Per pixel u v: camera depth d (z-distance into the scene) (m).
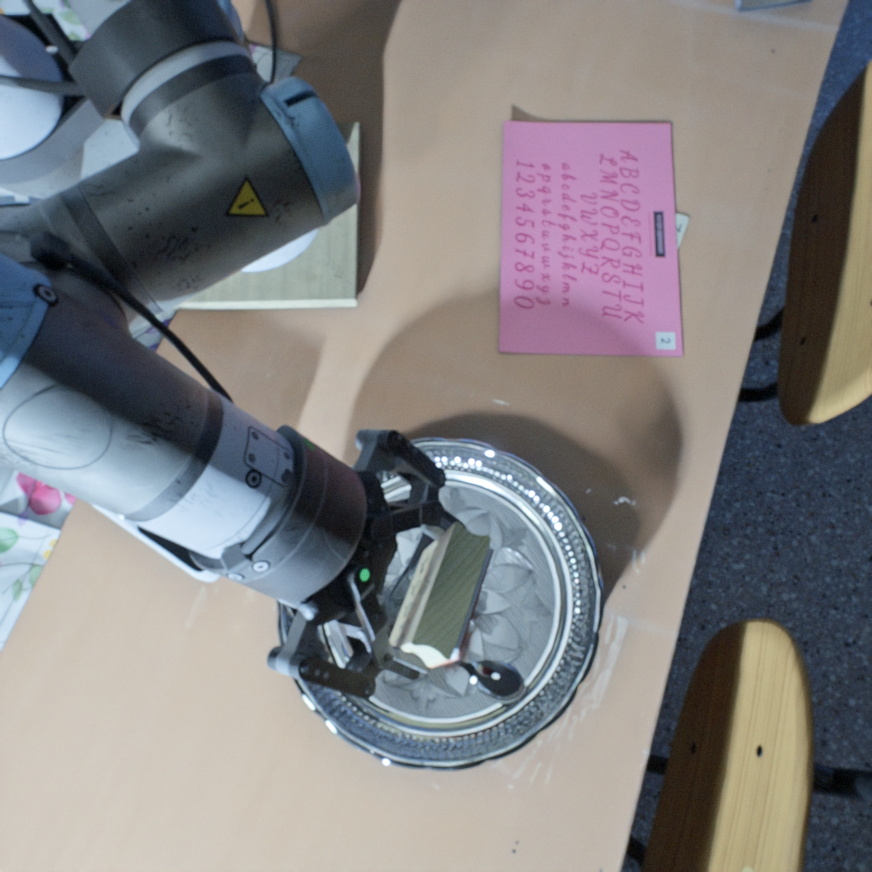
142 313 0.300
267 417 0.626
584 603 0.562
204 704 0.561
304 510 0.309
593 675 0.557
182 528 0.290
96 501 0.271
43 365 0.231
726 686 0.632
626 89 0.711
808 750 0.512
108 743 0.555
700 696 0.676
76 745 0.555
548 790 0.536
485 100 0.713
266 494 0.300
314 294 0.644
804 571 1.322
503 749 0.517
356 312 0.652
